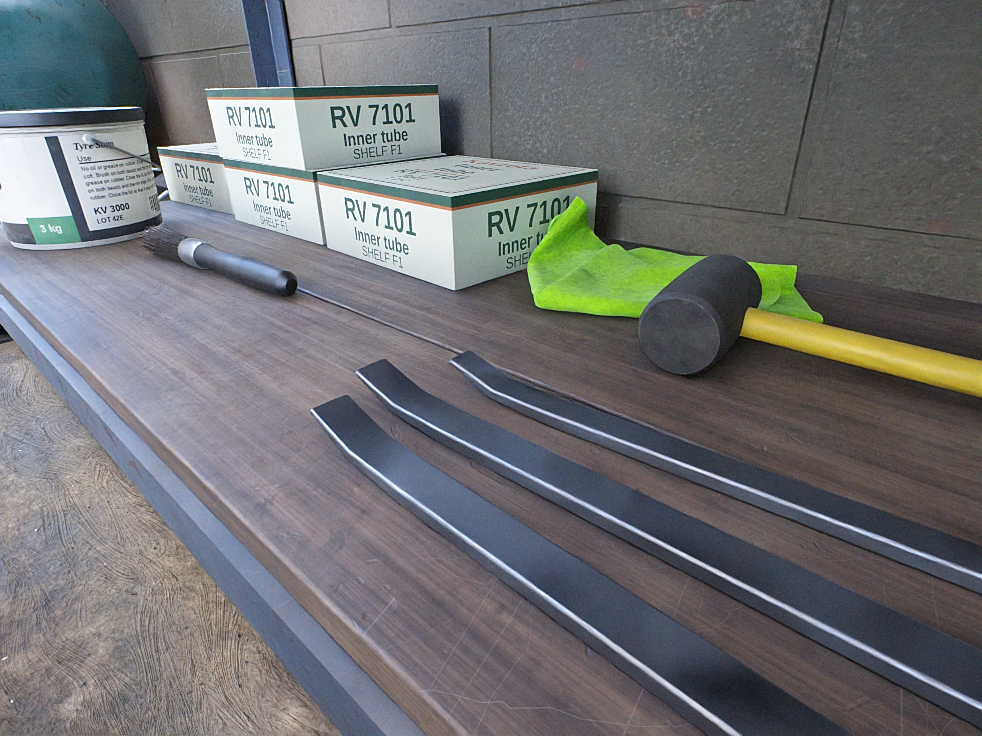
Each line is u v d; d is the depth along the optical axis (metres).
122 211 0.708
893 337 0.413
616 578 0.218
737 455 0.288
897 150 0.490
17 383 0.725
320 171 0.651
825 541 0.233
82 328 0.458
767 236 0.585
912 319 0.442
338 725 0.227
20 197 0.654
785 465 0.279
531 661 0.187
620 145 0.661
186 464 0.290
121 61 1.341
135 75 1.383
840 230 0.542
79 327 0.460
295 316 0.473
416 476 0.262
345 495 0.265
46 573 0.438
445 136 0.844
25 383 0.725
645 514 0.236
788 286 0.484
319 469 0.283
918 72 0.463
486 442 0.285
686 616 0.202
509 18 0.707
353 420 0.295
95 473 0.551
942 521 0.242
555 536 0.239
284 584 0.240
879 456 0.285
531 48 0.696
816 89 0.517
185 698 0.346
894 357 0.324
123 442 0.348
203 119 1.364
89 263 0.631
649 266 0.510
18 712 0.340
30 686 0.355
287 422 0.324
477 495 0.249
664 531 0.227
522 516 0.250
